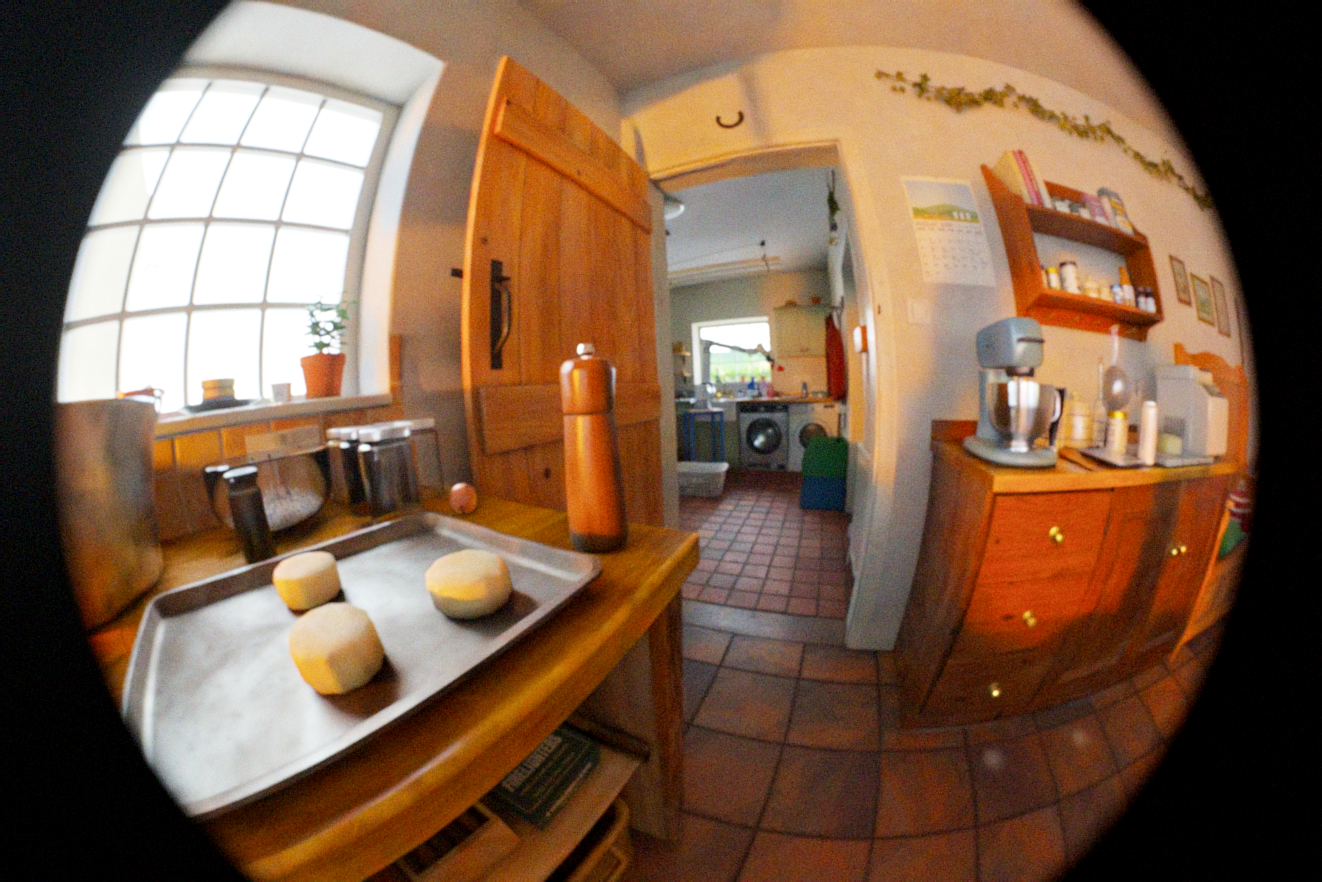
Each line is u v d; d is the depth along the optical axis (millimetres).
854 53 702
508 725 109
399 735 84
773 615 1420
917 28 426
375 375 580
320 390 462
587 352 289
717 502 3152
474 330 595
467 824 181
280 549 218
